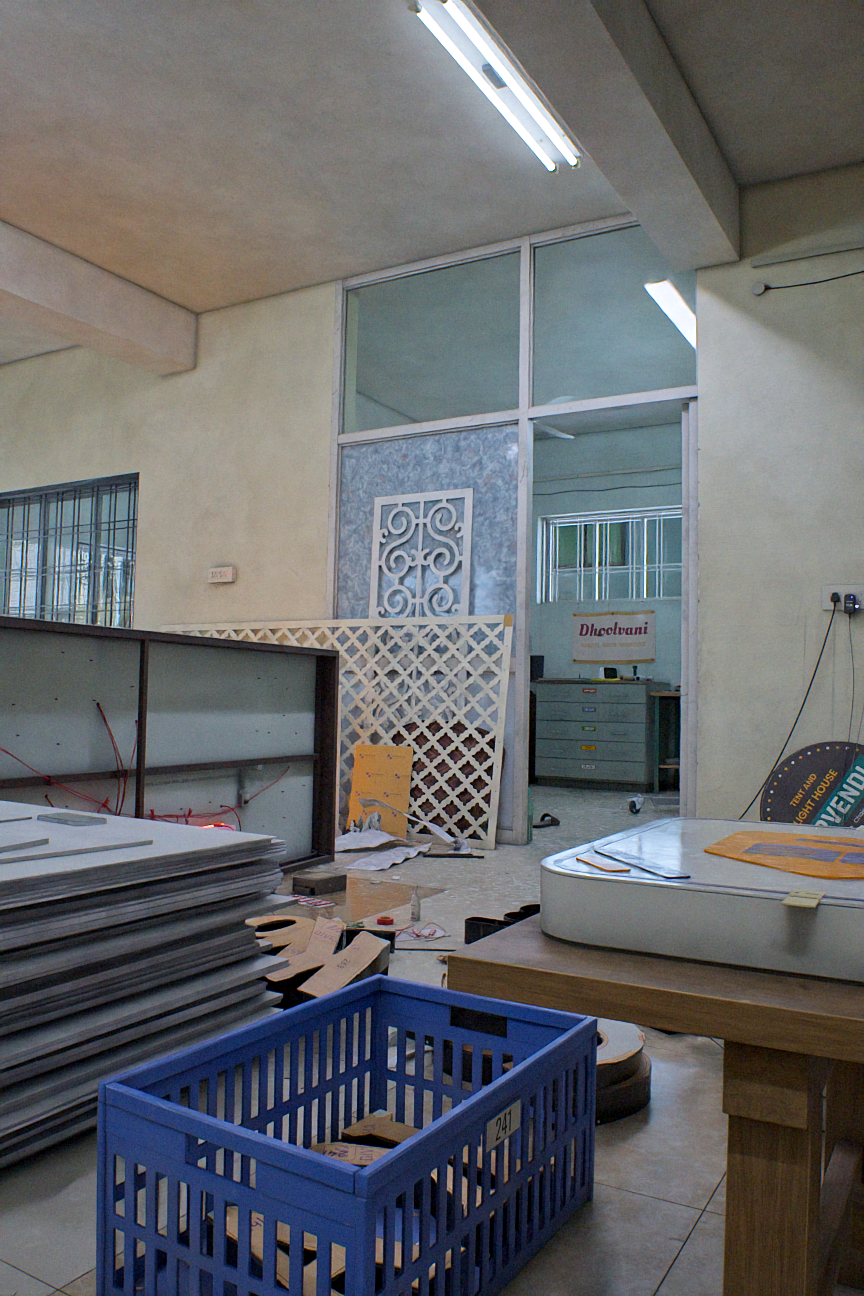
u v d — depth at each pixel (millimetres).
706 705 4302
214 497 5834
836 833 1100
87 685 2974
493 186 4406
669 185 3699
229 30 3349
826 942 719
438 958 2576
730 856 914
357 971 2004
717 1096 1714
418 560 5097
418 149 4110
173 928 1613
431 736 4820
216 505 5822
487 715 4681
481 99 3742
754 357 4279
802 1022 651
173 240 4993
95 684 3005
